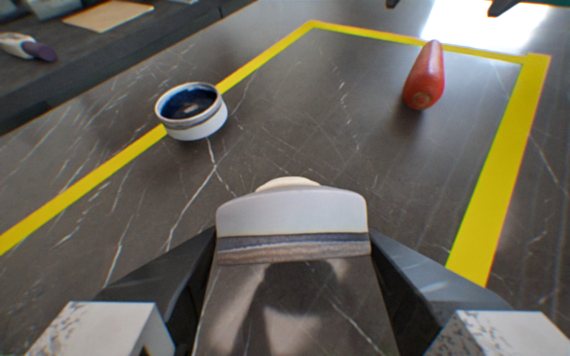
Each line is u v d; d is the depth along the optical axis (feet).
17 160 0.949
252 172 0.769
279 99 1.001
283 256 0.259
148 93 1.157
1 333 0.553
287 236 0.265
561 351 0.169
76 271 0.627
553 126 0.744
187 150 0.870
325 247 0.264
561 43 1.018
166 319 0.216
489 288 0.498
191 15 1.836
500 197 0.619
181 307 0.246
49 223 0.736
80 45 1.525
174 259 0.300
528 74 0.914
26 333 0.547
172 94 0.898
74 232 0.704
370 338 0.469
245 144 0.855
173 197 0.743
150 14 1.762
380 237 0.371
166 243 0.647
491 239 0.557
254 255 0.269
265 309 0.521
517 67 0.950
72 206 0.767
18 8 2.213
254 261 0.269
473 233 0.570
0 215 0.779
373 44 1.202
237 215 0.294
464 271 0.522
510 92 0.864
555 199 0.599
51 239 0.698
